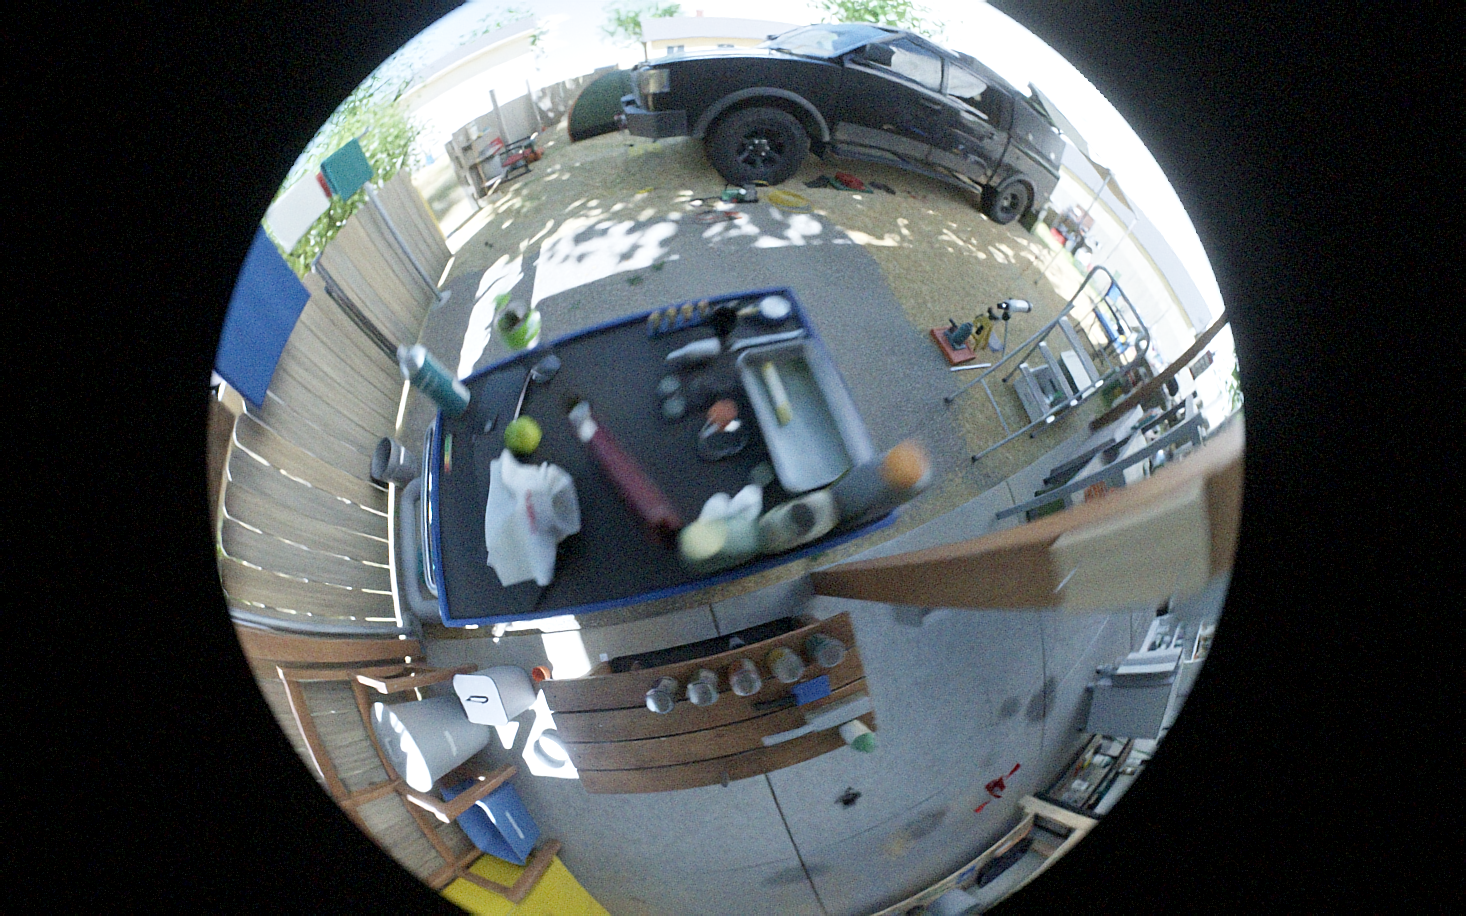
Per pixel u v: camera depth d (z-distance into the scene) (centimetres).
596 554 45.2
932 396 150.2
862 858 62.5
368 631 67.5
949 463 137.7
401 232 115.2
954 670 103.3
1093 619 100.8
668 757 59.9
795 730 58.2
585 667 104.9
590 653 107.2
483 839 40.7
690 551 29.8
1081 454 107.6
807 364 56.6
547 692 64.2
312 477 60.2
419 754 40.2
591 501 47.9
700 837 74.7
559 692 64.6
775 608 116.0
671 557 45.5
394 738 38.7
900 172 275.3
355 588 74.8
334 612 54.6
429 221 147.3
